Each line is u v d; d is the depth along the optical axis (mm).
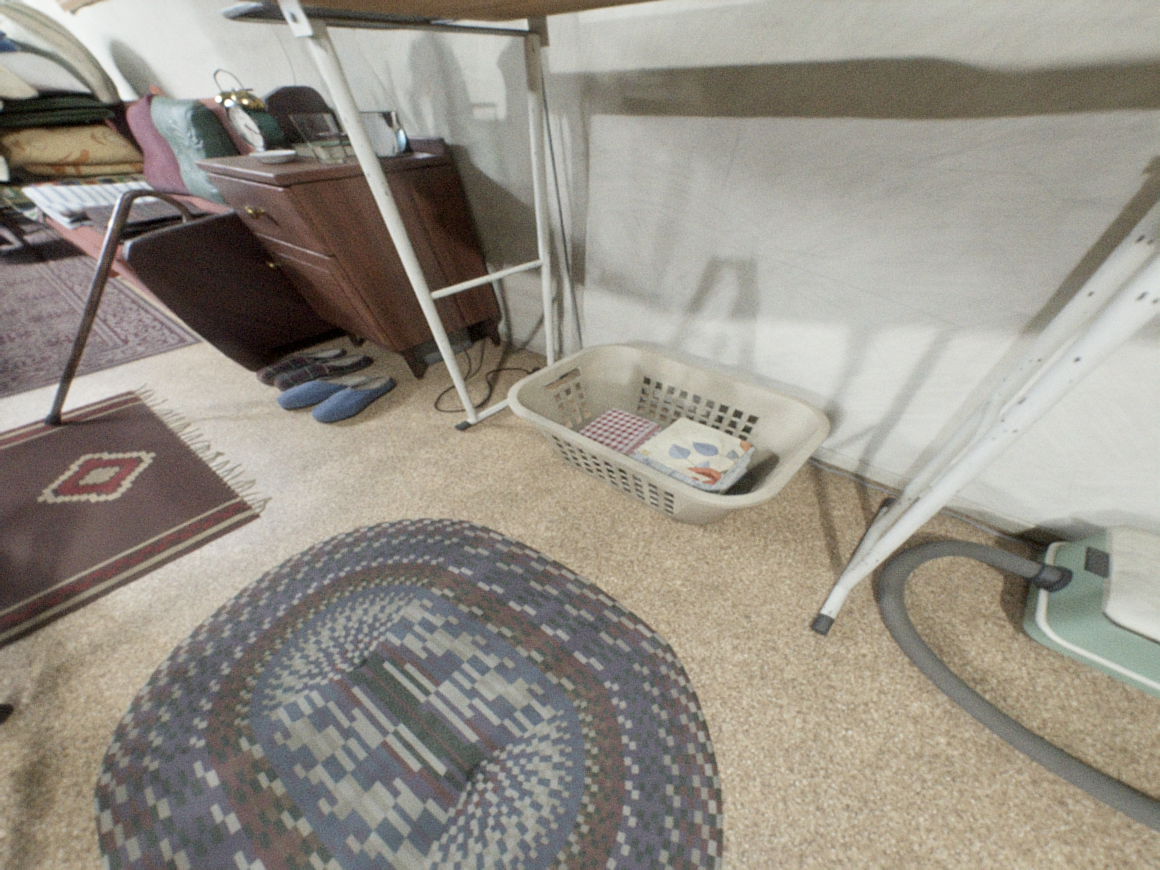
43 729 559
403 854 458
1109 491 627
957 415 678
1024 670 592
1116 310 245
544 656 615
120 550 773
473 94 768
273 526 815
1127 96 370
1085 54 366
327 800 494
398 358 1323
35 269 2077
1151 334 474
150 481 912
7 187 1350
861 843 461
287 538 793
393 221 557
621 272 878
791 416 759
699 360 936
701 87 552
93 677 608
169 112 1130
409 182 869
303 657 621
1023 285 508
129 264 937
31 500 875
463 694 578
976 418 490
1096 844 457
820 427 681
